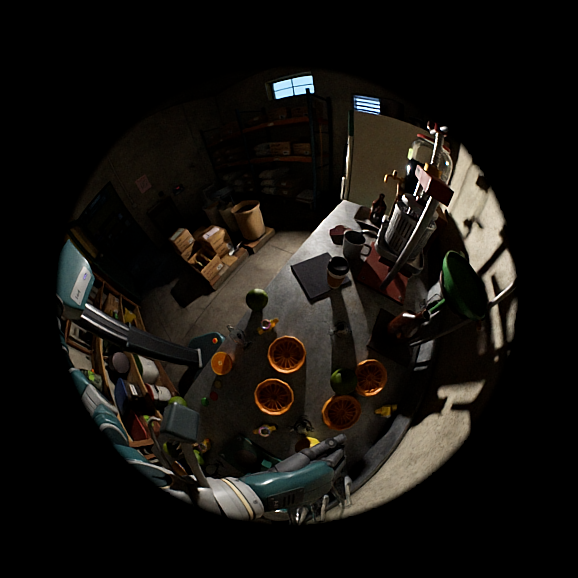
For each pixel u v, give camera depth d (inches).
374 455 6.86
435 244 17.00
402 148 14.51
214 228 62.05
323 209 85.89
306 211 86.14
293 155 60.15
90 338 18.34
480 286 3.77
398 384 11.81
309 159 55.98
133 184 43.11
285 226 79.80
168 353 26.71
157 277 77.17
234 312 56.83
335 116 37.31
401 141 13.04
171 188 73.50
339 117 36.93
